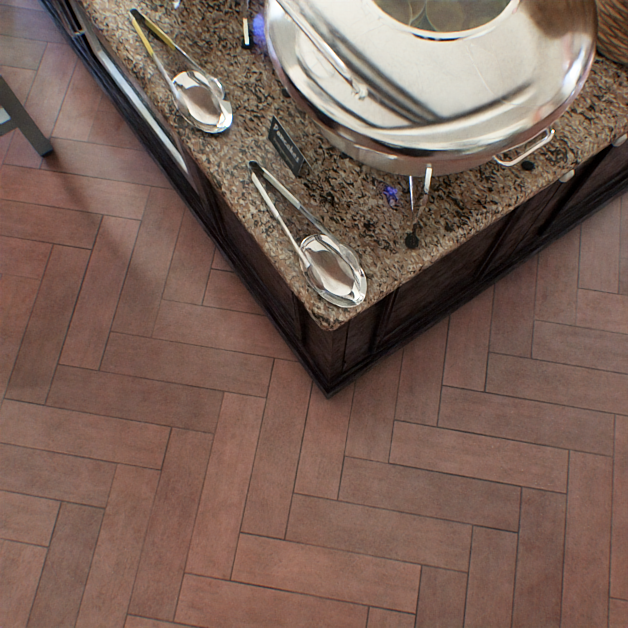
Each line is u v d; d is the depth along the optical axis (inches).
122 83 75.46
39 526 67.79
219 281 76.39
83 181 80.37
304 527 67.93
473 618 65.35
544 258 77.56
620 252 77.86
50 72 85.36
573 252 77.82
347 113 28.80
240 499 68.75
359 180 39.71
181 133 40.98
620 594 66.13
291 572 66.57
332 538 67.61
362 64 28.26
